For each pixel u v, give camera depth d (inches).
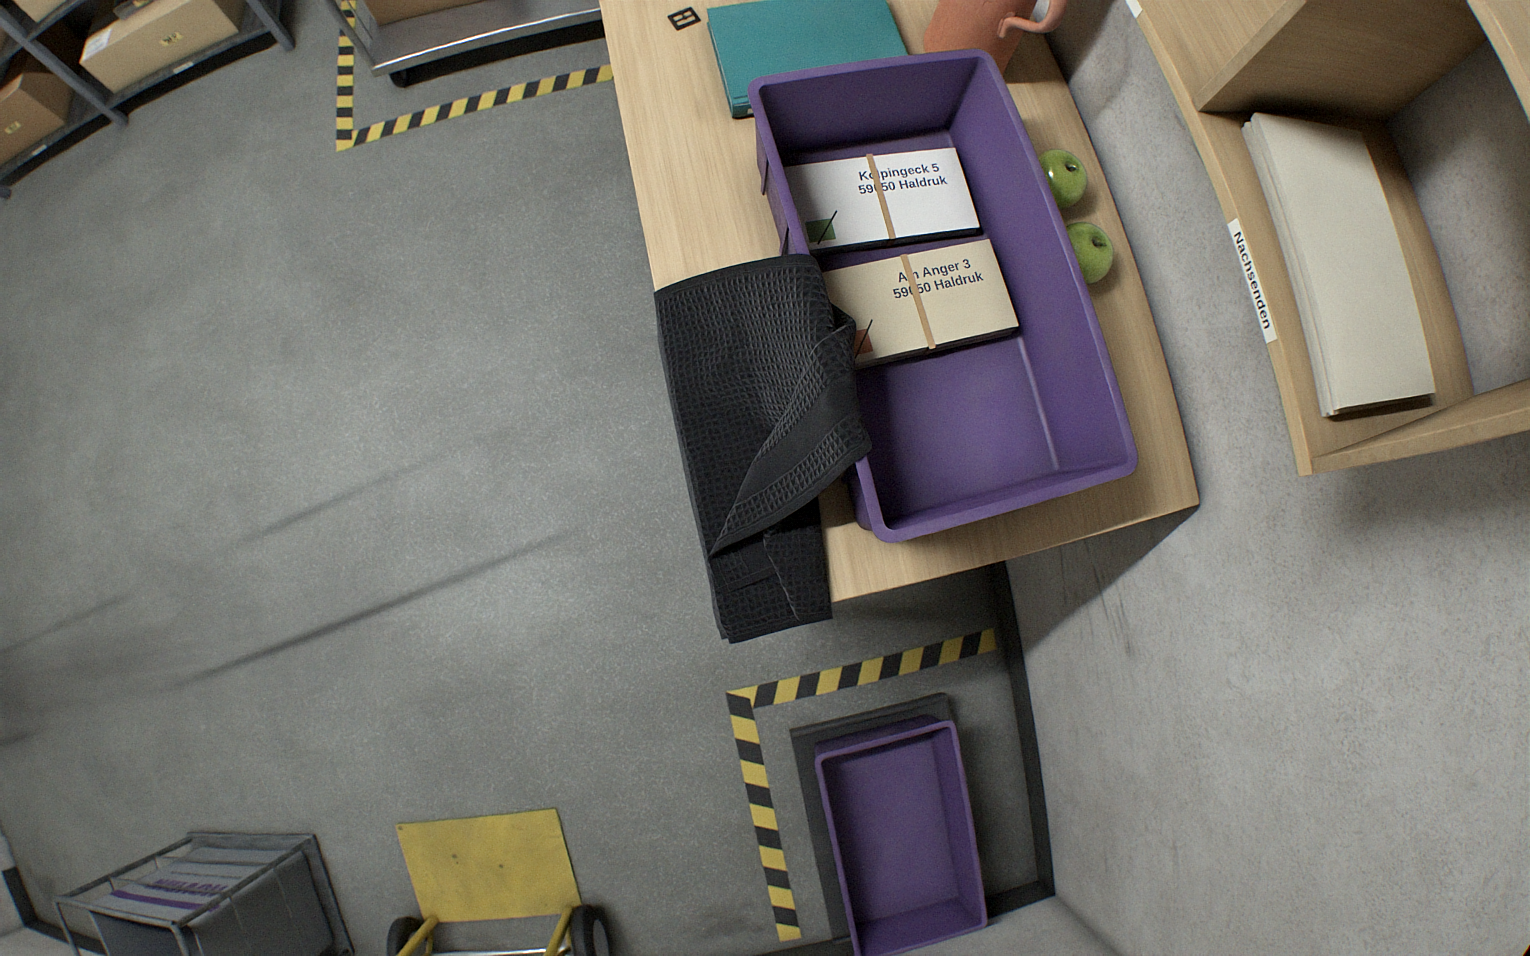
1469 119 12.00
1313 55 12.58
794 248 29.75
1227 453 29.93
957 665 64.05
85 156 72.00
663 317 33.10
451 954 56.10
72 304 69.06
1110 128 33.19
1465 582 15.75
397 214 69.88
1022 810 62.07
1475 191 12.83
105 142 72.18
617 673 64.01
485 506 65.97
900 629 64.52
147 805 61.22
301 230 69.77
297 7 74.15
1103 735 46.47
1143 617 39.78
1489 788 12.84
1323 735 23.81
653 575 65.18
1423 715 17.54
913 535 26.16
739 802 62.42
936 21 32.99
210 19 63.31
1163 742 38.29
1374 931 17.57
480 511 65.91
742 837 61.96
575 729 63.30
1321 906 22.05
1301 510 25.11
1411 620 18.64
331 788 62.19
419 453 66.61
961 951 52.75
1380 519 20.32
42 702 62.40
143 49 62.39
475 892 60.69
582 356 67.82
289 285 68.95
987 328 31.87
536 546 65.50
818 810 58.21
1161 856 38.42
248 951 45.65
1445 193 14.27
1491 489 14.38
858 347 31.73
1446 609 16.72
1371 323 14.14
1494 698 13.61
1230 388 28.90
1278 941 24.91
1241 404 28.30
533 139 70.91
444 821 61.73
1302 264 14.54
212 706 63.07
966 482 32.13
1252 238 15.21
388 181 70.41
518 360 67.78
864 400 32.62
